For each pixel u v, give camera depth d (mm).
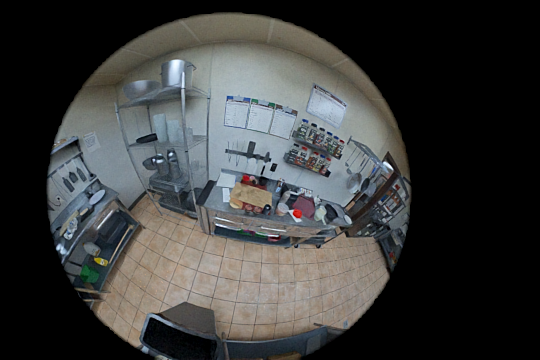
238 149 1018
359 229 1129
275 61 342
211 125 882
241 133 892
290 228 843
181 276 953
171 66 282
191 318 382
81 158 410
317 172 851
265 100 625
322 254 1236
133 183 1512
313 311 526
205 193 1068
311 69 285
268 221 778
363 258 888
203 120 854
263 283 981
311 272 1021
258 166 1107
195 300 752
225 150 1037
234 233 1350
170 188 1078
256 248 1387
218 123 858
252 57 357
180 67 311
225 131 906
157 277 852
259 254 1313
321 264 1092
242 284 974
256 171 1157
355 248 1164
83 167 478
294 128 725
